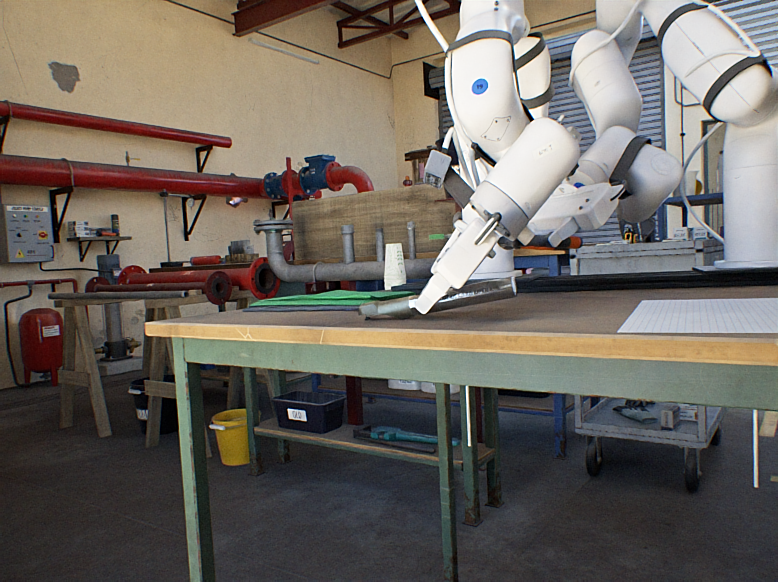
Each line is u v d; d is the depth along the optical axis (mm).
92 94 5653
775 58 6841
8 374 5060
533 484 2364
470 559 1817
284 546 1967
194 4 6576
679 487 2255
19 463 2995
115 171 5489
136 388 3327
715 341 501
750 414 3120
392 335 685
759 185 997
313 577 1765
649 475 2387
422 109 9355
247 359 861
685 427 2320
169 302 2961
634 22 1150
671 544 1837
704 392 531
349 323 768
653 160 1004
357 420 2964
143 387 3307
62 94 5429
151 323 943
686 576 1658
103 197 5735
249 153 7200
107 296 3208
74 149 5514
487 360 648
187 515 971
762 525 1924
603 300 882
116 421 3723
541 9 8191
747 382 512
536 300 945
